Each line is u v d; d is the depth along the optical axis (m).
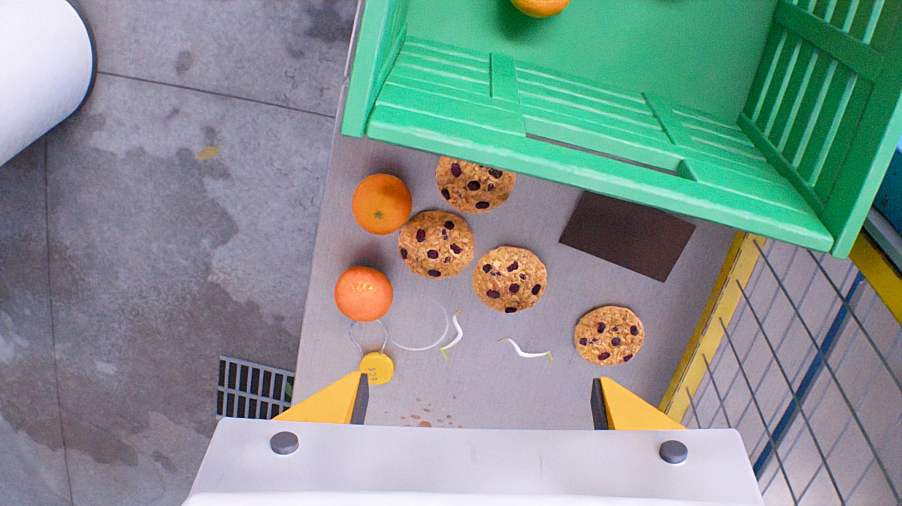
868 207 0.458
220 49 1.412
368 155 0.735
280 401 1.816
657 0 0.638
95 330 1.748
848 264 0.768
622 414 0.202
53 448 1.959
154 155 1.523
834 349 0.823
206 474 0.150
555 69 0.674
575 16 0.650
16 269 1.674
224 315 1.707
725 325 0.761
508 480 0.151
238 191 1.557
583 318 0.807
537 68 0.662
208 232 1.606
